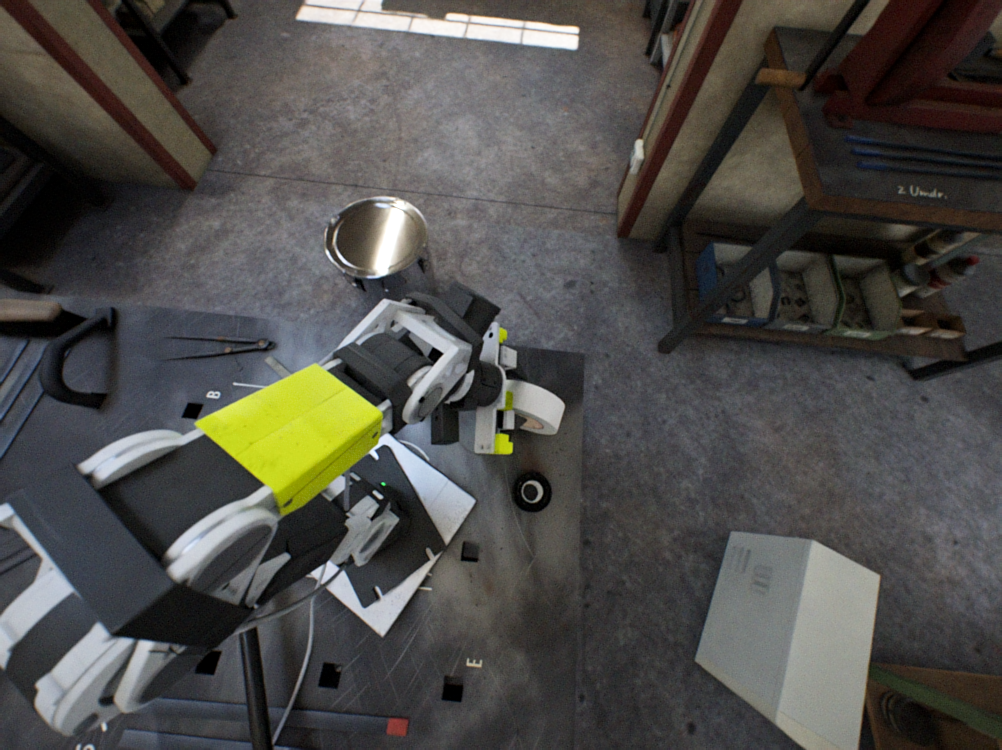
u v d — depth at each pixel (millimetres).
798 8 949
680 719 1092
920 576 1266
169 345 604
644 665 1138
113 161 1662
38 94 1392
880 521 1329
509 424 425
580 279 1677
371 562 477
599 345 1553
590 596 1203
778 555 1040
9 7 1127
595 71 2272
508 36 2375
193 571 151
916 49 706
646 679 1125
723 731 1086
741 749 1072
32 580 474
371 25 2360
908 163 788
